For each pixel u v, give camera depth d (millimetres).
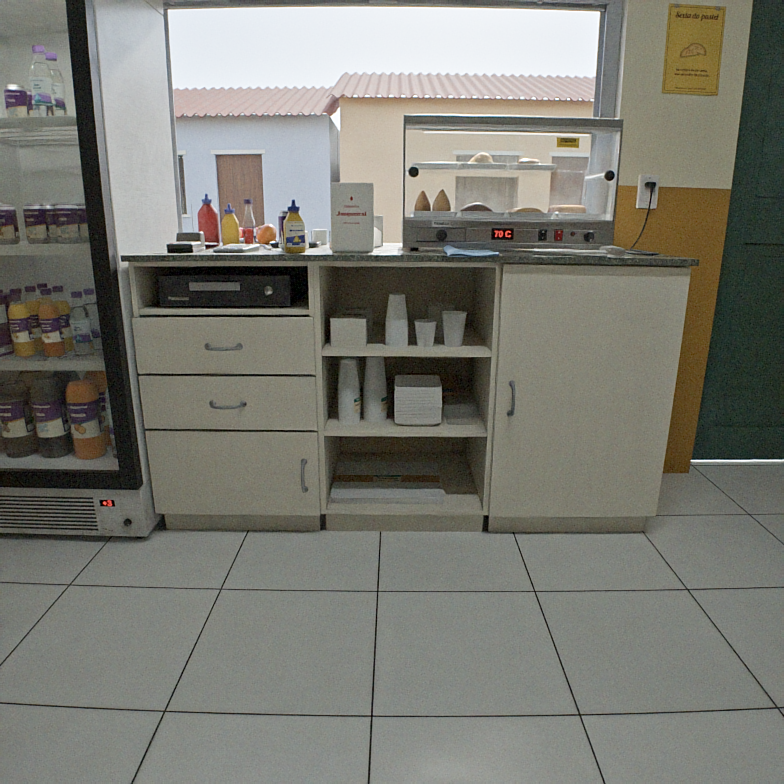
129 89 1706
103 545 1881
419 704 1272
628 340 1757
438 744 1170
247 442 1851
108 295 1645
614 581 1716
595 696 1290
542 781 1086
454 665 1388
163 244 2002
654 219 2164
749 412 2512
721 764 1109
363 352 1794
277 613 1570
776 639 1457
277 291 1759
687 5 1955
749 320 2397
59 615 1537
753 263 2330
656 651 1427
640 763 1119
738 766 1103
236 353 1769
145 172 1840
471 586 1696
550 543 1923
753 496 2245
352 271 2211
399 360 2309
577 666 1382
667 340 1757
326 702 1275
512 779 1091
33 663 1361
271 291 1757
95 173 1551
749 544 1905
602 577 1736
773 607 1583
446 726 1214
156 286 1886
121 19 1633
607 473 1881
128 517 1862
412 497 1974
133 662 1379
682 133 2077
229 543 1910
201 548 1877
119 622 1518
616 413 1823
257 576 1734
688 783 1072
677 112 2057
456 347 1850
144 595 1633
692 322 2274
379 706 1266
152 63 1863
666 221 2166
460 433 1868
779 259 2325
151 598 1621
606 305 1727
